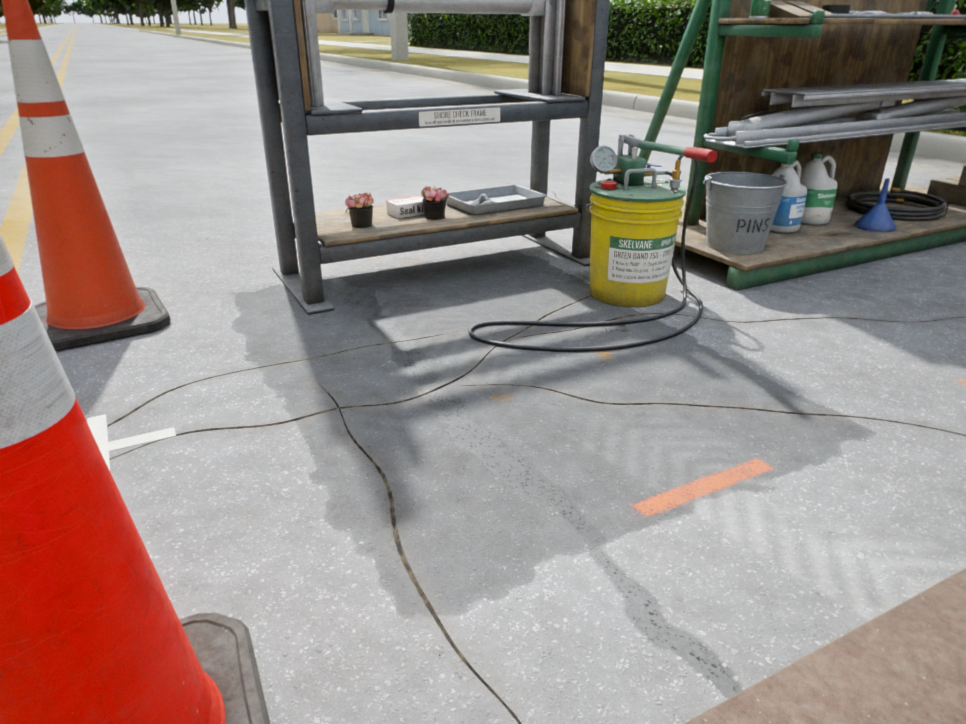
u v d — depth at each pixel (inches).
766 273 98.93
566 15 98.16
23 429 24.29
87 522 26.81
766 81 112.87
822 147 125.26
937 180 130.70
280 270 102.85
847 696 33.59
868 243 106.13
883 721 32.40
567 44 99.30
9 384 23.72
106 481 28.19
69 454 26.00
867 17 95.38
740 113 112.98
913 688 34.01
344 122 84.04
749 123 98.90
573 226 106.23
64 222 77.53
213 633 40.92
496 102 106.60
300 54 78.60
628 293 90.86
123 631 28.64
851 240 106.62
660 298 92.89
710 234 102.05
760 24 94.95
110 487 28.46
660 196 84.95
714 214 99.80
